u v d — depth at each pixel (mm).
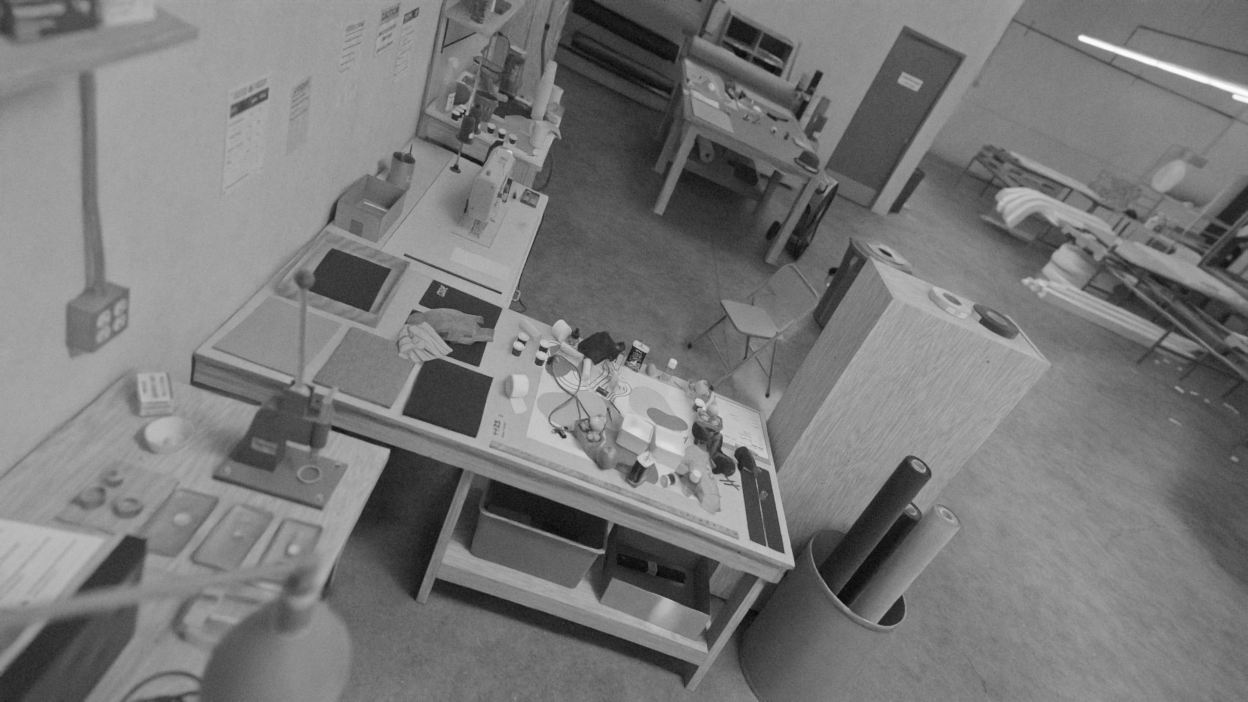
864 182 9973
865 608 2679
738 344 5248
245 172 2000
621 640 2838
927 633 3653
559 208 5802
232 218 2025
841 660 2684
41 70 894
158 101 1532
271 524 1600
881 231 9484
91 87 1311
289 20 1977
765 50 9142
